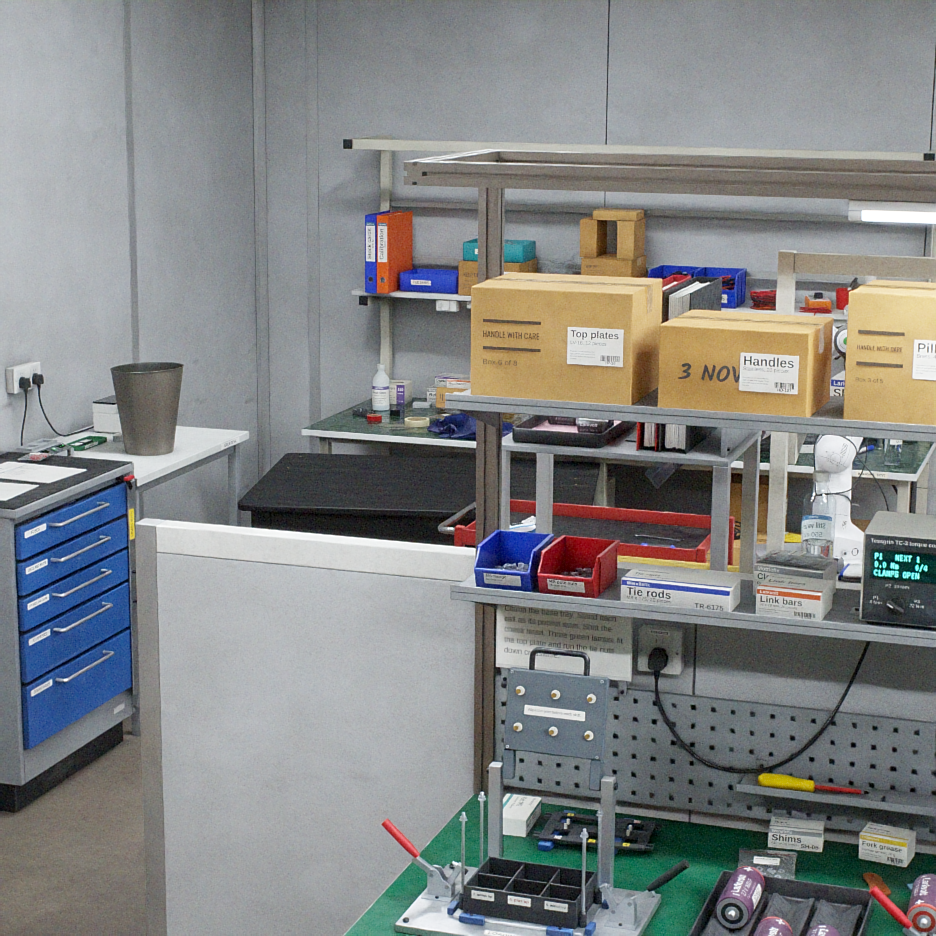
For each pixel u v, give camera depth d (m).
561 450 3.930
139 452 6.822
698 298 3.882
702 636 3.833
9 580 5.837
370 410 8.260
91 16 7.190
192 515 8.279
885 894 3.515
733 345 3.370
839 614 3.498
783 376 3.348
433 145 7.836
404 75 8.330
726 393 3.391
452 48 8.240
